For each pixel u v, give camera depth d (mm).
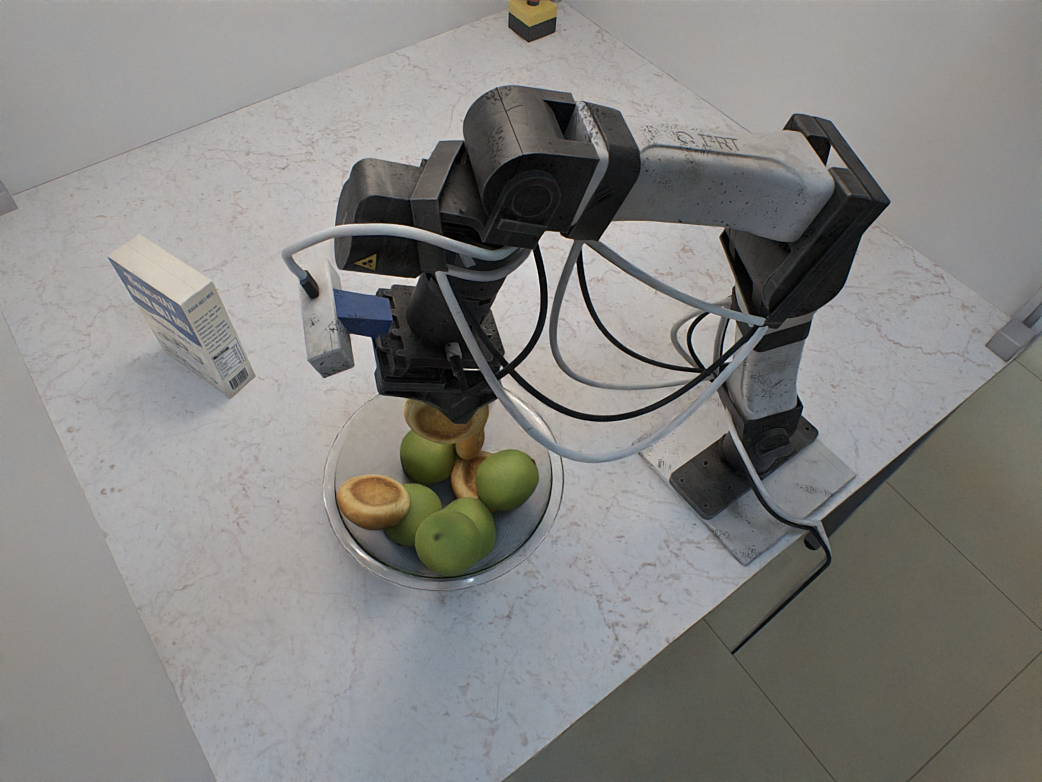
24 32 1005
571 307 1042
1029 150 920
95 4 1034
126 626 709
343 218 467
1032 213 955
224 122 1259
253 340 997
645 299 1053
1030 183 939
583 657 772
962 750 1432
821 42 1081
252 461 893
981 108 943
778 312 560
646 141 450
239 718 731
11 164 1114
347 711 737
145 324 1008
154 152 1211
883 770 1410
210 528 844
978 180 992
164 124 1217
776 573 1628
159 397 942
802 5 1076
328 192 1165
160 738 610
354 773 706
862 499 1431
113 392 945
